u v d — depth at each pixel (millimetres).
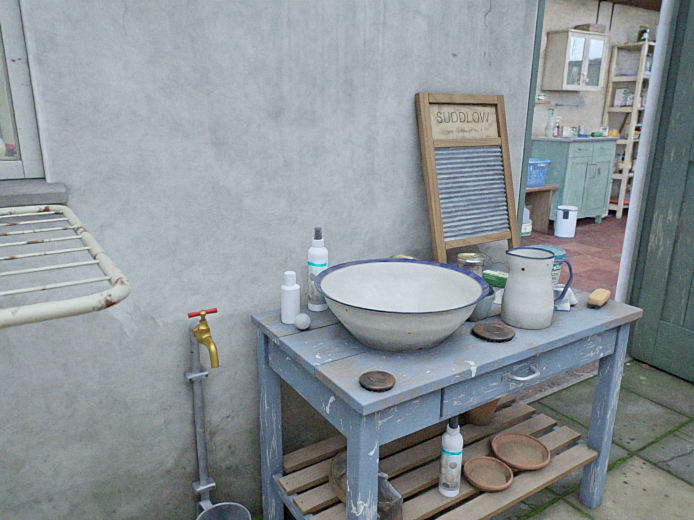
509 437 1548
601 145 5216
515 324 1270
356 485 1013
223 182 1250
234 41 1189
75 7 1014
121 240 1156
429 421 1084
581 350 1338
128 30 1071
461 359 1106
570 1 5146
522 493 1344
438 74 1521
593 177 5229
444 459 1307
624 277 2562
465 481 1384
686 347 2280
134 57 1088
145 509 1337
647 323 2418
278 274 1388
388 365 1076
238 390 1403
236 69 1205
